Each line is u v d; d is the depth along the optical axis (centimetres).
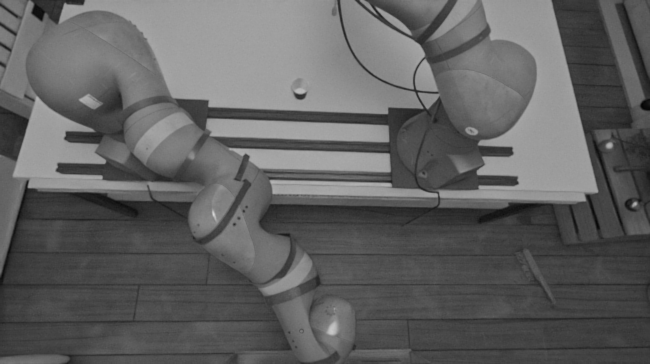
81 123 73.1
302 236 173.6
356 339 160.8
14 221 158.5
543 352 165.0
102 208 170.7
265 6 127.6
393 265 172.5
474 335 165.1
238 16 125.4
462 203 160.7
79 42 63.2
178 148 67.2
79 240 165.3
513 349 164.6
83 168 101.7
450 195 110.4
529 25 134.0
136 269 163.2
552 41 132.4
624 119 209.2
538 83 125.9
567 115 122.6
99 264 162.7
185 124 69.4
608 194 152.6
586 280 177.2
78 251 163.8
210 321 158.7
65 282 159.3
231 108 110.6
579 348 167.0
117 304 158.0
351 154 112.0
